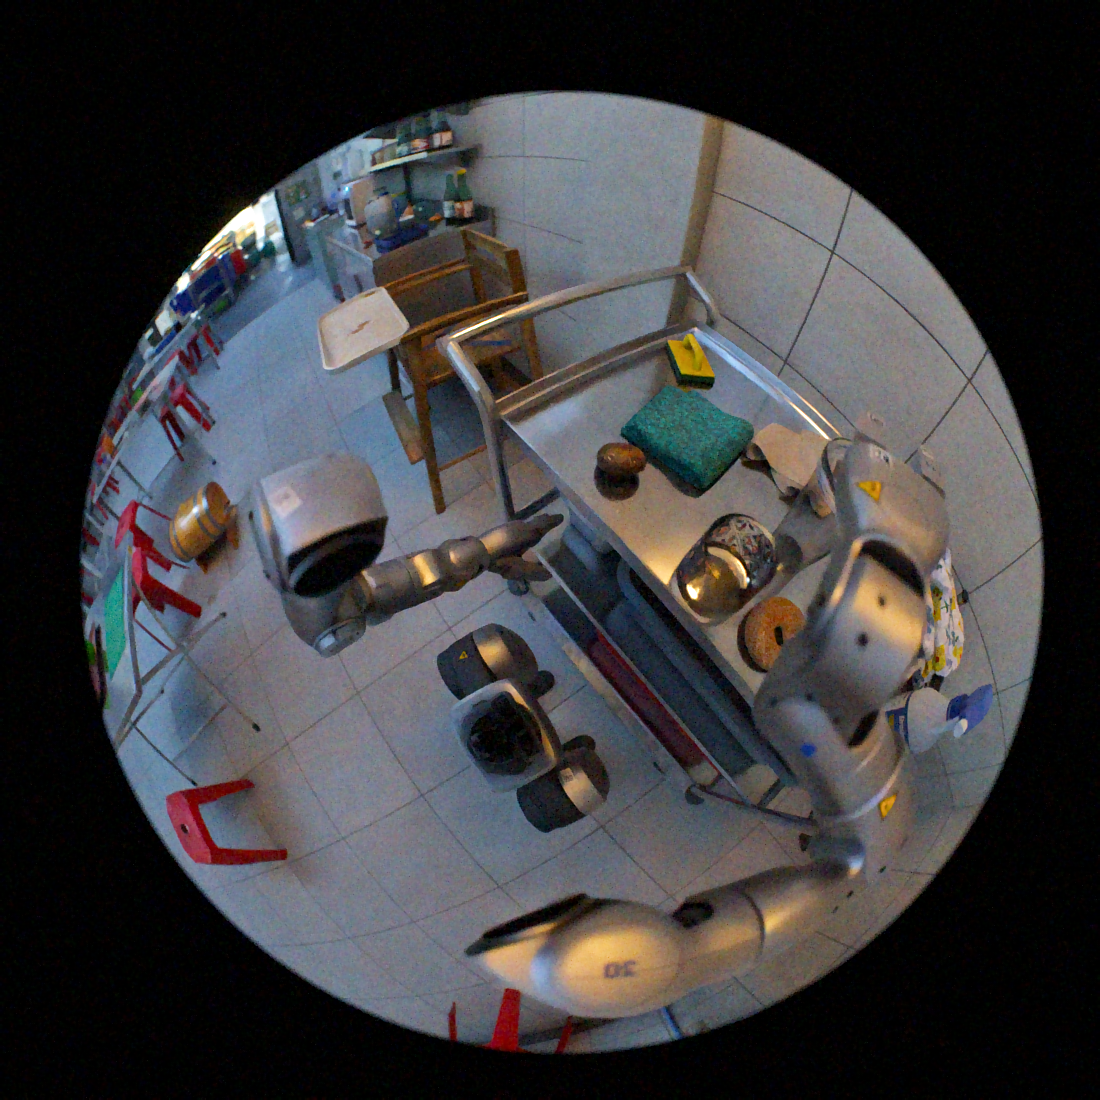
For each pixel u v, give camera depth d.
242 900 0.695
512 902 0.934
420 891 0.926
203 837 0.522
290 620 0.282
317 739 1.110
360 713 1.159
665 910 0.916
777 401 0.574
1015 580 0.274
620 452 0.457
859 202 0.174
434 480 1.281
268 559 0.161
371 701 1.177
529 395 0.543
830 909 0.098
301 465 0.180
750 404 0.564
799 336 0.533
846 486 0.162
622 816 1.066
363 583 0.378
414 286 0.935
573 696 1.210
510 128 0.472
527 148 0.542
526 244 0.942
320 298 2.247
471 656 0.541
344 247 0.978
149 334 2.435
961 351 0.219
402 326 0.800
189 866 0.652
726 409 0.555
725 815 1.055
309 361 1.851
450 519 1.426
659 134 0.289
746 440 0.497
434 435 1.574
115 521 1.456
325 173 1.607
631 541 0.465
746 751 0.660
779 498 0.496
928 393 0.348
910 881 0.395
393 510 1.439
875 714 0.145
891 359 0.383
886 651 0.103
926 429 0.394
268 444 1.595
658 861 1.000
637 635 0.745
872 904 0.463
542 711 0.493
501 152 0.600
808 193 0.247
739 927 0.101
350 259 1.005
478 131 0.524
